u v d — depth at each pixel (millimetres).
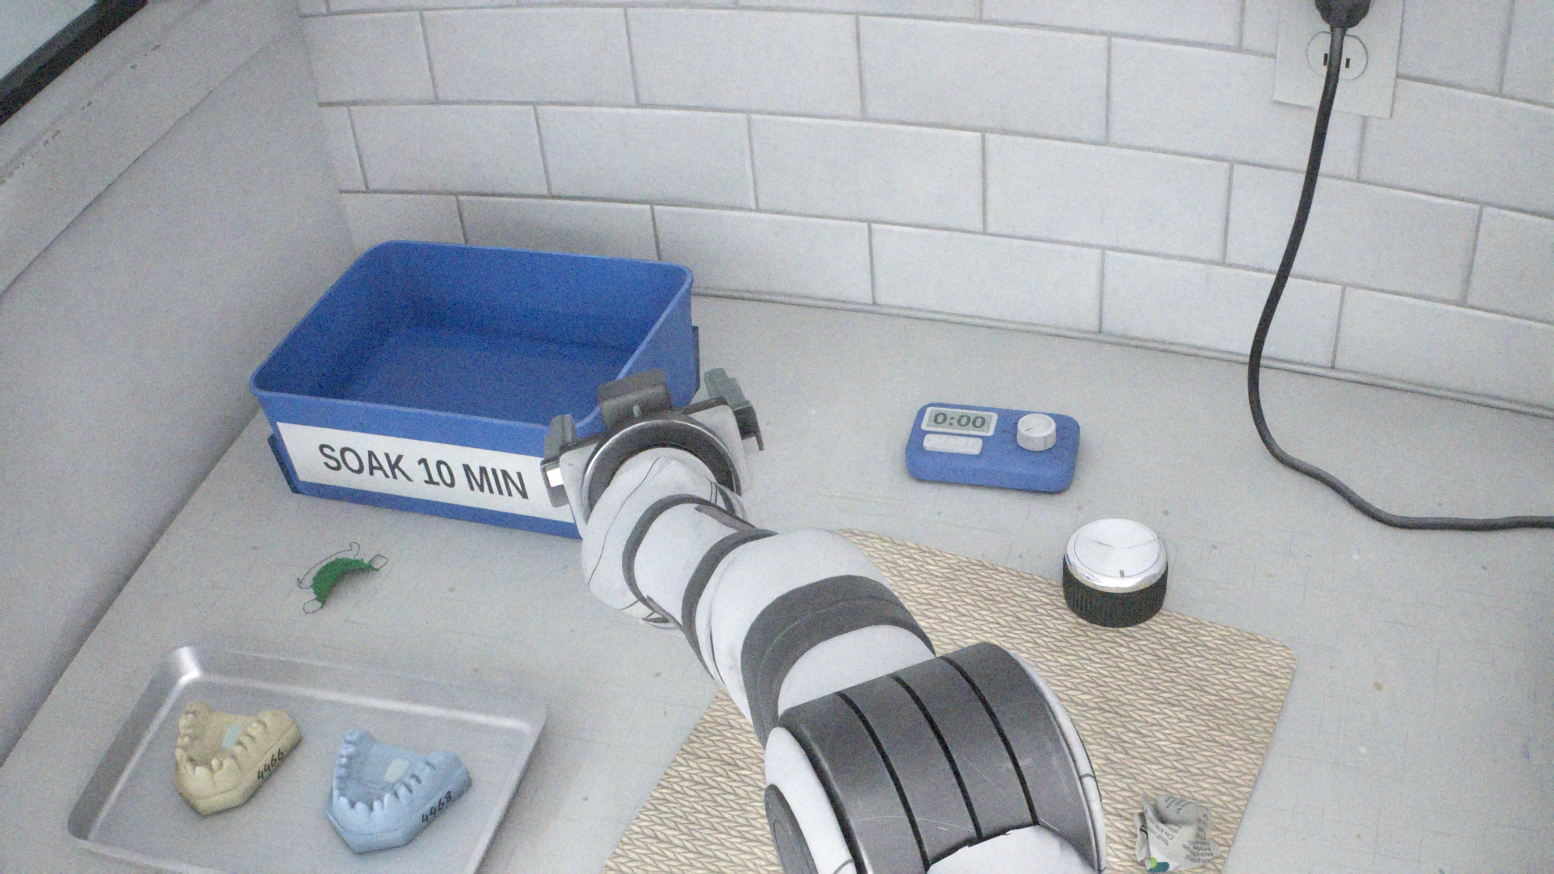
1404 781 830
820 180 1034
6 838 827
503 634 913
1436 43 854
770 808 402
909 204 1033
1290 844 806
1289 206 965
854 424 1021
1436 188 926
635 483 642
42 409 863
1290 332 1034
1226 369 1051
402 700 875
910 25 933
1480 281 966
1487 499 968
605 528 644
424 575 947
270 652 880
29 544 878
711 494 631
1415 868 795
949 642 893
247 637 920
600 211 1091
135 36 862
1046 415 974
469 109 1046
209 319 1010
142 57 845
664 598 547
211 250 992
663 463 637
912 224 1046
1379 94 885
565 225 1107
